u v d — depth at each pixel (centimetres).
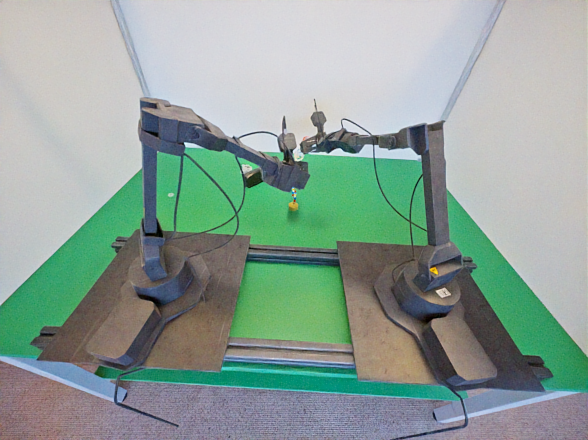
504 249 76.9
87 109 79.5
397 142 48.6
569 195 59.8
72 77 73.5
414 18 87.4
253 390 104.3
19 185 60.9
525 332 58.3
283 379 88.5
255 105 111.4
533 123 69.9
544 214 65.4
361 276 63.5
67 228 74.8
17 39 58.6
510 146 76.9
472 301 59.1
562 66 63.1
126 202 90.4
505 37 81.1
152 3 87.8
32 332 53.8
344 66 98.9
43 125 65.8
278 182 53.5
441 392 87.4
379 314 55.6
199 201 92.6
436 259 47.7
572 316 57.8
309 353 49.2
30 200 63.7
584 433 97.7
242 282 65.9
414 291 51.5
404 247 72.2
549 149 65.1
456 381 43.3
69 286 62.9
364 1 84.8
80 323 51.3
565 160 61.2
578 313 56.6
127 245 68.5
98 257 70.4
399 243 79.6
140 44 96.8
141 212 86.4
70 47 72.3
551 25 66.5
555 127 63.9
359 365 47.3
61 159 71.5
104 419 95.1
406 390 87.4
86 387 79.6
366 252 70.0
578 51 59.7
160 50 97.9
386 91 104.8
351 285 61.3
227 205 91.4
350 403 102.2
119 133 94.7
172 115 33.2
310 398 102.9
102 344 43.5
